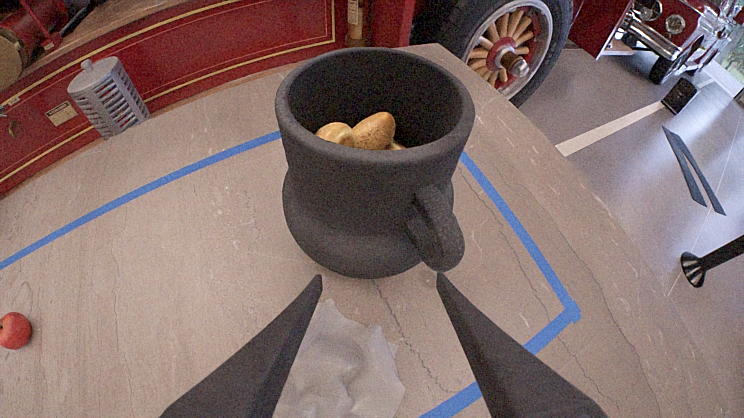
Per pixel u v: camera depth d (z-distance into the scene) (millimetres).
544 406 58
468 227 426
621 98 2195
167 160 466
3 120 491
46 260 337
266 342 97
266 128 514
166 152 477
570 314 357
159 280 350
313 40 977
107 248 365
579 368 315
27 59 423
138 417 249
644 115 2102
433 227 219
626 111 2063
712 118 2616
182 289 348
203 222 404
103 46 578
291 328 110
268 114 536
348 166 194
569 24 1092
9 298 287
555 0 919
